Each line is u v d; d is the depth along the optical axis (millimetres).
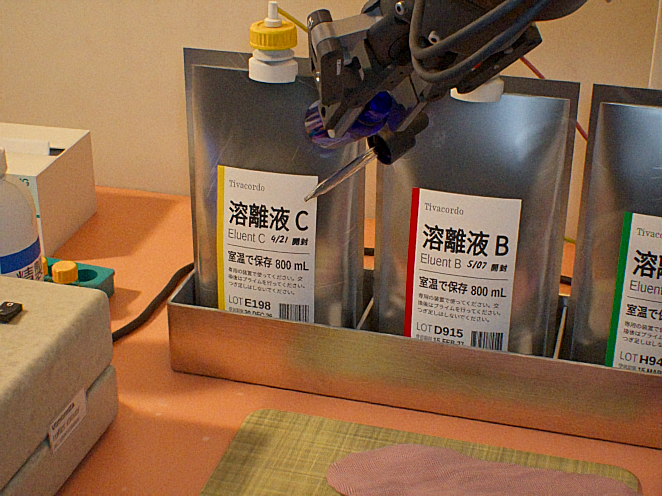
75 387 744
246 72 813
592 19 1002
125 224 1125
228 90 820
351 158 816
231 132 826
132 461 783
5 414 660
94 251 1071
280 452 790
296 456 786
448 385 822
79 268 990
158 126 1166
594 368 784
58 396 722
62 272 936
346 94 627
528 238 792
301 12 1073
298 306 852
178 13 1108
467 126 779
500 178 780
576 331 821
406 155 796
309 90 803
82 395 755
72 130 1116
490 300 806
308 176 817
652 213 760
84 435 766
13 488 682
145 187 1201
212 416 832
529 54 1031
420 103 656
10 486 681
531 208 784
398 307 838
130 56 1141
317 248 836
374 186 1128
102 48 1146
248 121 820
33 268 848
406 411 839
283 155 818
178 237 1099
